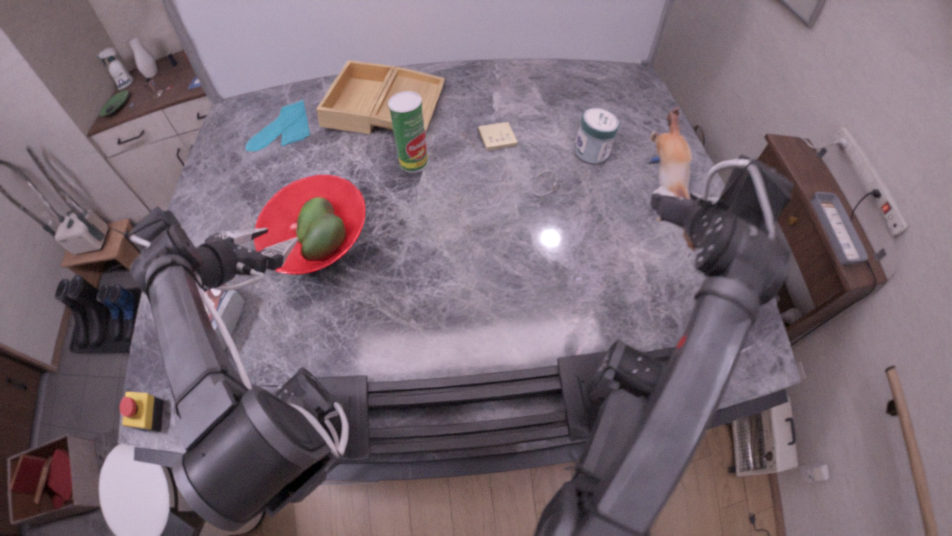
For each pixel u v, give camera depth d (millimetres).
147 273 316
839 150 889
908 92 584
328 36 969
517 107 998
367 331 710
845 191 895
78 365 1471
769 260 263
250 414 201
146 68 1182
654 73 1110
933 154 552
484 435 593
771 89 1146
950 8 397
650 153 927
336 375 670
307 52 1002
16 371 1235
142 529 687
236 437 195
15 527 963
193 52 890
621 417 411
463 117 977
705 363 262
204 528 885
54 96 887
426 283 756
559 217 828
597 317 722
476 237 804
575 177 881
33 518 927
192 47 880
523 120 972
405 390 626
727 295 265
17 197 1206
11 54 675
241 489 187
